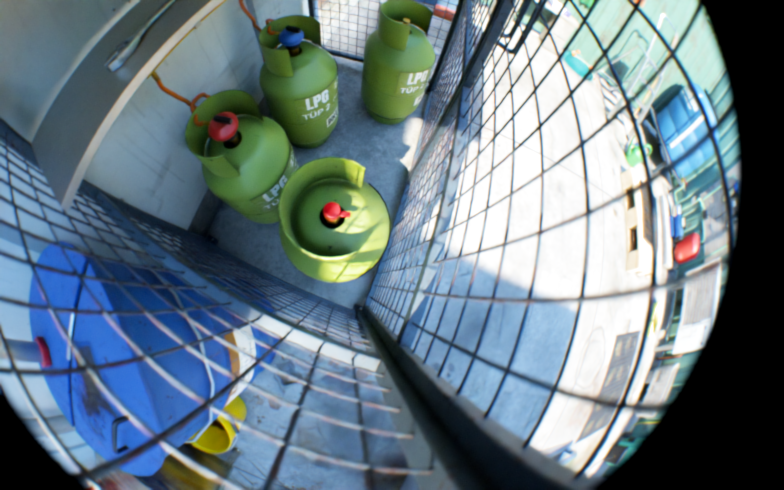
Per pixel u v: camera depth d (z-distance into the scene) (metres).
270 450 0.619
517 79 0.240
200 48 0.638
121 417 0.124
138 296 0.294
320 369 0.214
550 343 0.767
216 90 0.799
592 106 1.393
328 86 0.838
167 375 0.090
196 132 0.614
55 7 0.154
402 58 0.840
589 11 0.095
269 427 0.680
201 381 0.305
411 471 0.067
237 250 0.999
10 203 0.073
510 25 1.747
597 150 1.211
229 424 0.528
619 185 1.094
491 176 0.268
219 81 0.794
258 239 1.019
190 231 0.902
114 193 0.495
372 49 0.883
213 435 0.539
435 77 1.207
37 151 0.189
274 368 0.175
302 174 0.543
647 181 0.051
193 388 0.274
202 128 0.640
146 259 0.669
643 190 0.896
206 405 0.084
